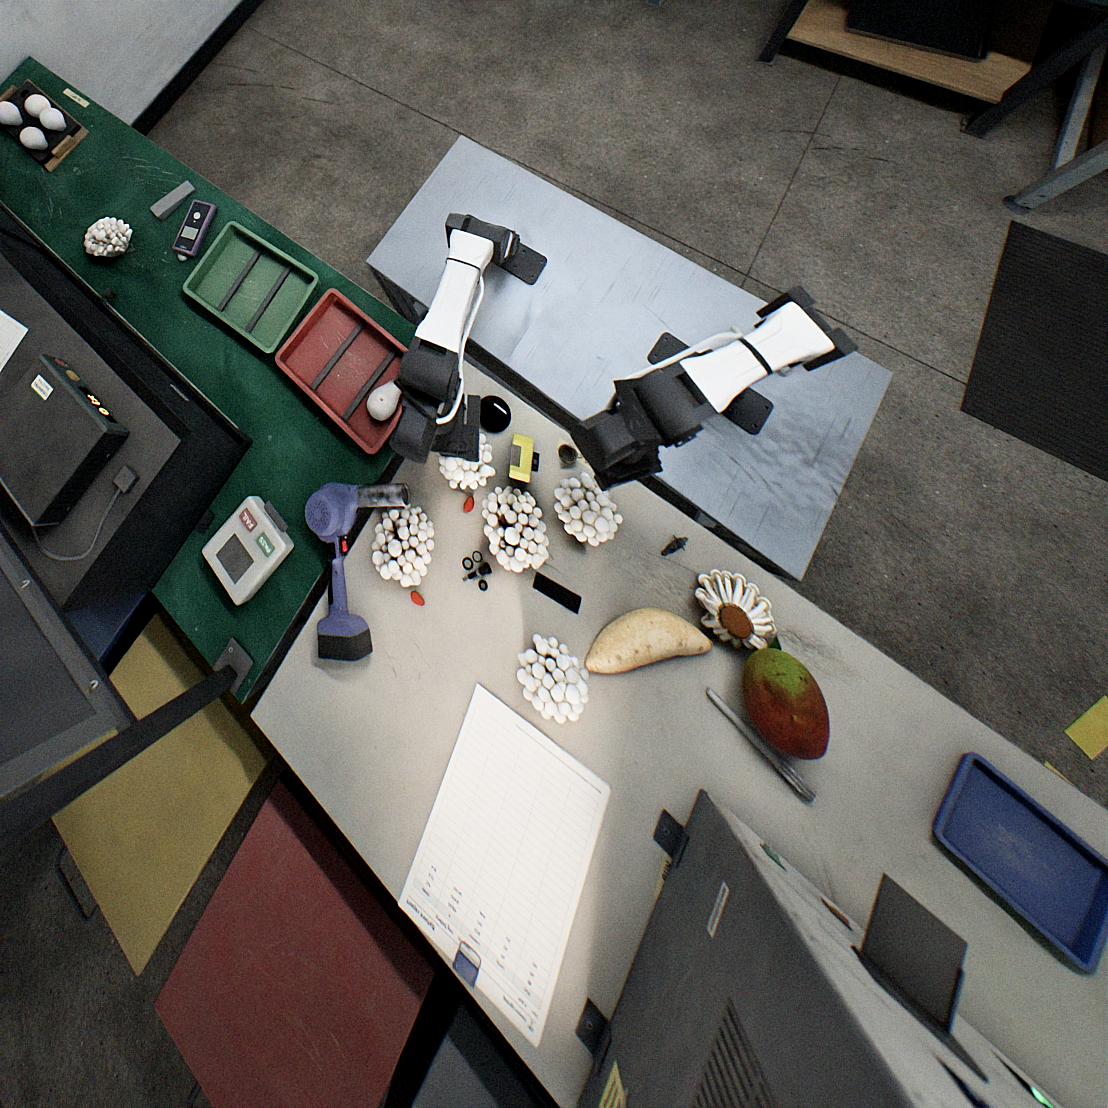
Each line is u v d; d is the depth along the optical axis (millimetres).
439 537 1165
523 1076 978
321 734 1066
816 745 855
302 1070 1017
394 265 1453
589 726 991
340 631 1068
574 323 1294
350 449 1278
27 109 1860
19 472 1016
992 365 1664
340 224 2348
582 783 959
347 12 2879
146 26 2551
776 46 2165
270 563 1154
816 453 1092
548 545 1119
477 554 1138
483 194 1487
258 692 1448
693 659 999
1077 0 1512
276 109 2698
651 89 2311
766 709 881
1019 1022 768
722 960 698
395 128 2501
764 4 2371
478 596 1107
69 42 2295
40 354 1113
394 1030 1015
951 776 876
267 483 1284
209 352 1456
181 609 1210
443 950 910
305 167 2513
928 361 1705
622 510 1118
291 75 2773
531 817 954
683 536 1079
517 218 1437
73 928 1559
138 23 2512
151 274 1599
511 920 908
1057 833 829
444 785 995
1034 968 784
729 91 2232
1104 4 1476
